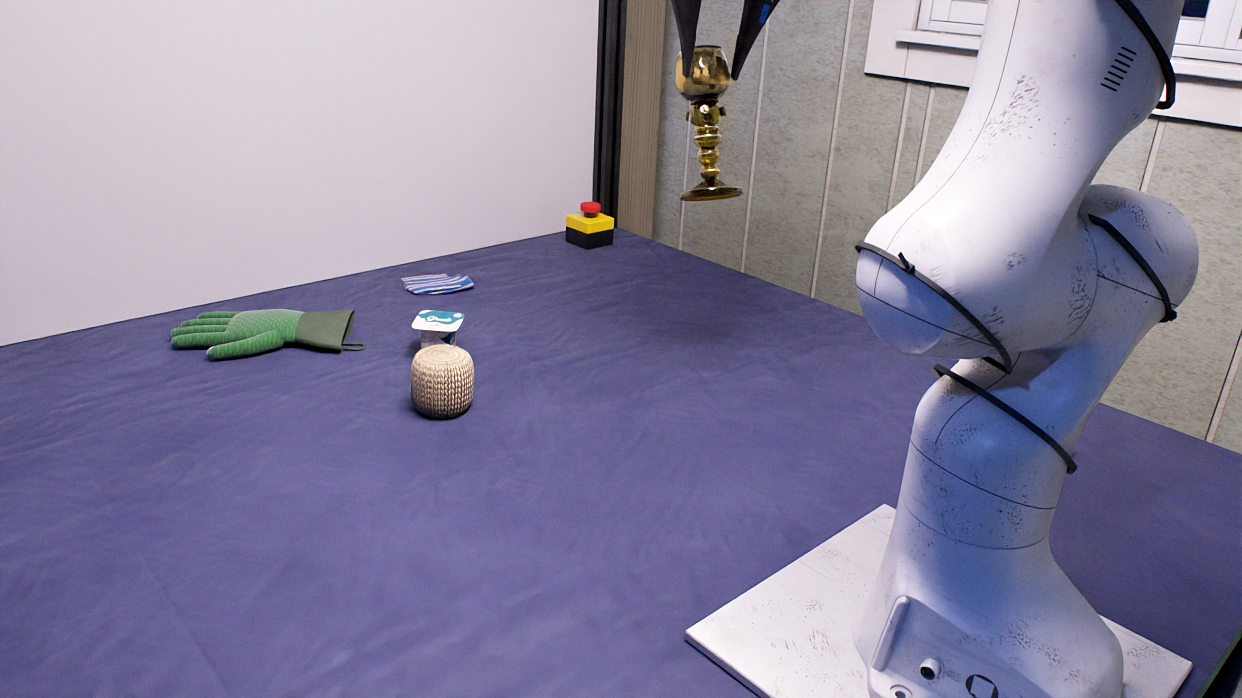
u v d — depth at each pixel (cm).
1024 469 60.6
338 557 82.3
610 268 162.1
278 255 142.6
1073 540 90.4
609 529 88.5
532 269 159.5
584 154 179.4
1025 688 62.3
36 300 121.1
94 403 106.7
